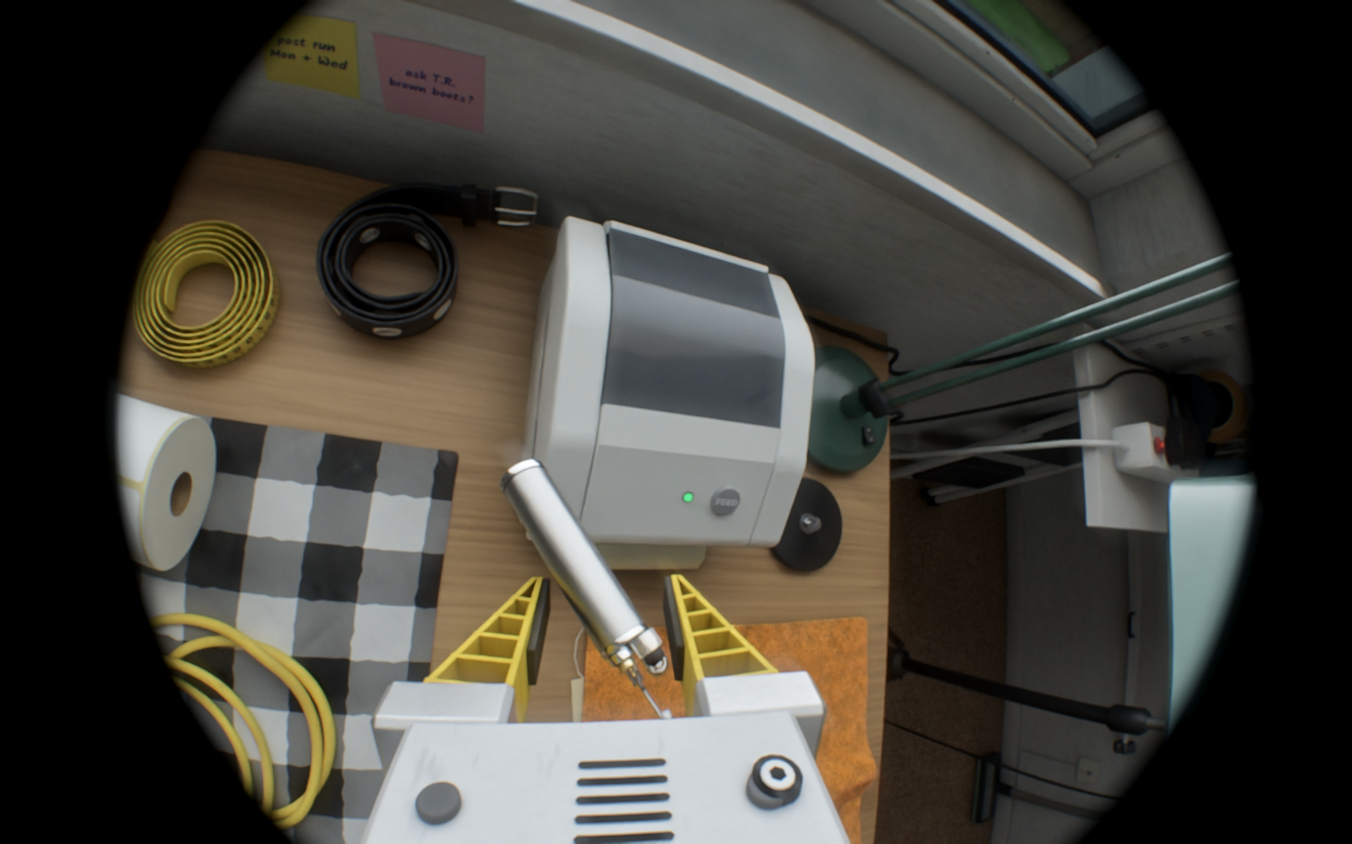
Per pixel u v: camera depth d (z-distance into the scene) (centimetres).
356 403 33.3
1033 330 33.8
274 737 27.3
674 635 12.5
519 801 6.2
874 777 44.5
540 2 23.9
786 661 44.2
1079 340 31.9
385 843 5.3
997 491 178.8
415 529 33.7
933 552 158.9
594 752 7.2
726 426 30.2
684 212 45.6
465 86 32.0
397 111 34.1
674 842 5.9
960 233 44.5
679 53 27.3
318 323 32.9
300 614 29.5
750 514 32.7
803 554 46.3
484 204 37.0
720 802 6.5
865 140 33.2
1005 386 85.3
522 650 10.9
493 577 35.5
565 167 40.4
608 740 7.4
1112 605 140.4
